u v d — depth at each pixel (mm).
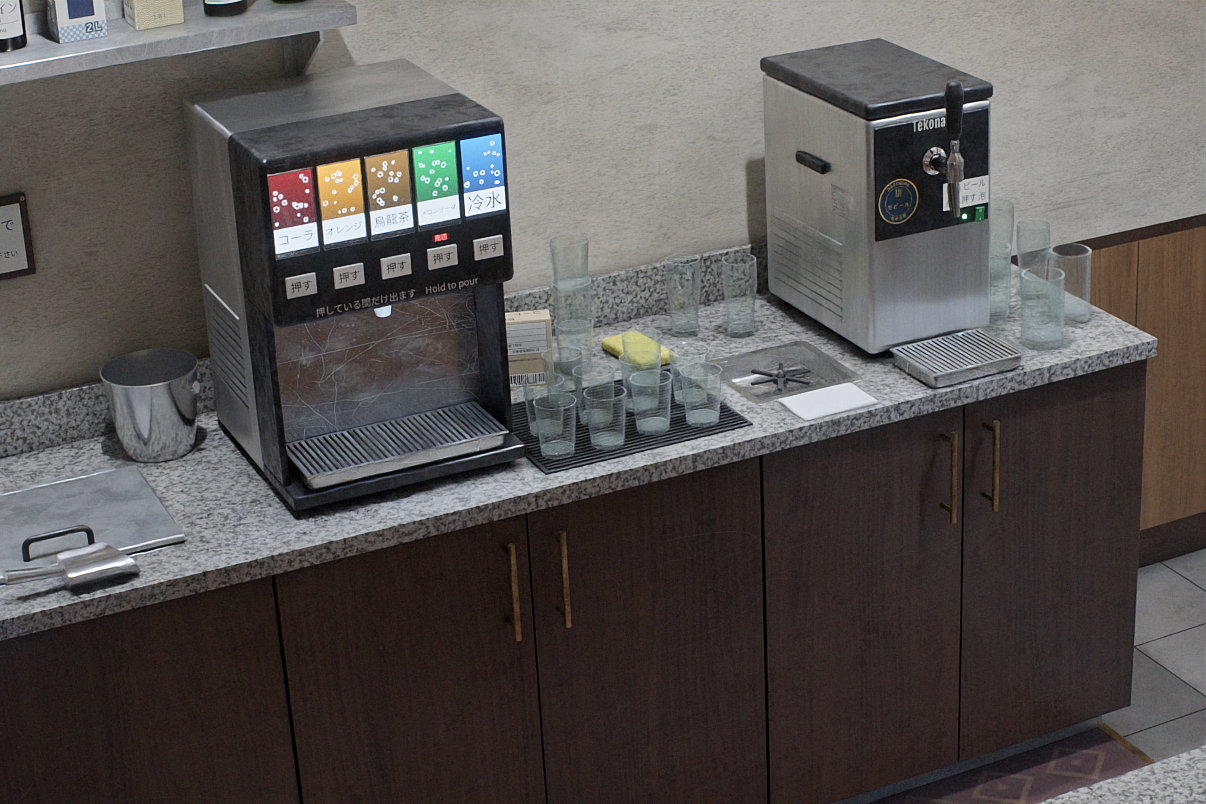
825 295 4557
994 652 4625
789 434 4206
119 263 4251
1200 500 5604
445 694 4104
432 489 4044
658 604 4236
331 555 3889
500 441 4084
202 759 3938
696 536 4223
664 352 4503
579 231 4638
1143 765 4792
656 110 4623
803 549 4336
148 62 4150
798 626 4390
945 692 4603
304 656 3958
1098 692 4788
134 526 3925
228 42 3994
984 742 4694
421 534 3949
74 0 3935
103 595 3734
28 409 4242
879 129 4283
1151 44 5094
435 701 4100
